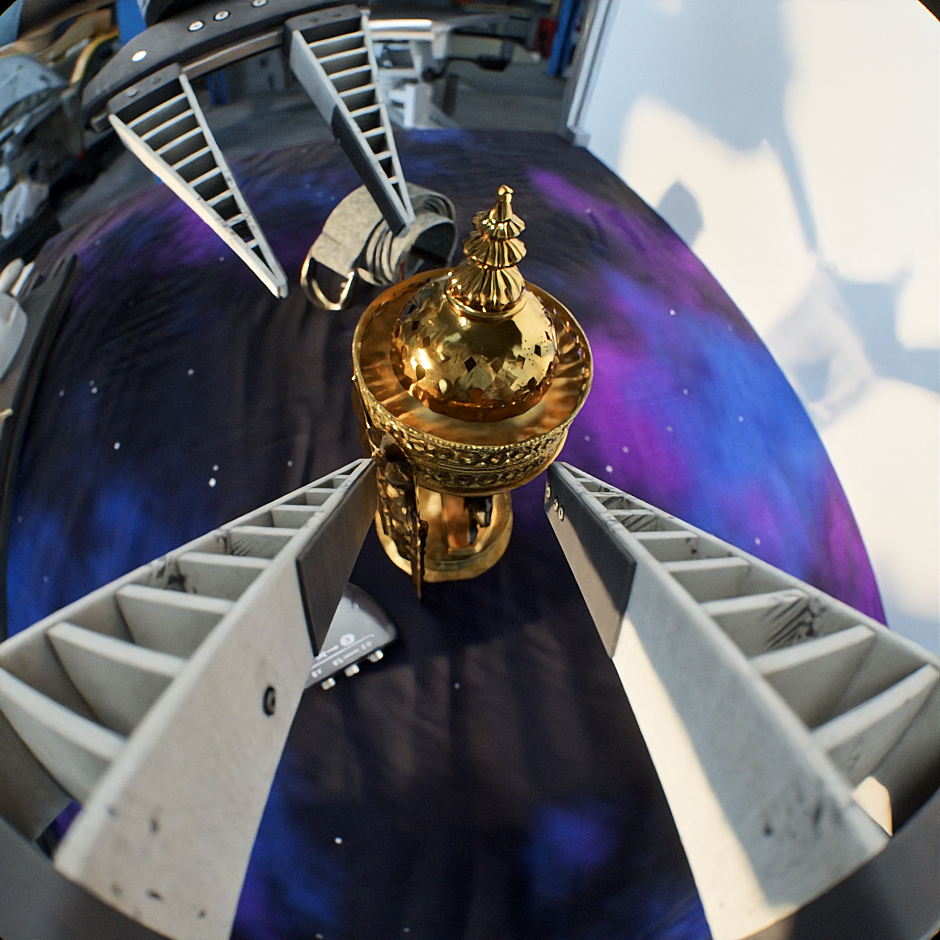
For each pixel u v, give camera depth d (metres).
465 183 0.393
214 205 0.107
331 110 0.119
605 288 0.335
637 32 0.282
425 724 0.188
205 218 0.116
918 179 0.107
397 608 0.211
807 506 0.268
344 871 0.145
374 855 0.152
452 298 0.089
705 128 0.293
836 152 0.171
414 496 0.100
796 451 0.289
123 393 0.244
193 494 0.222
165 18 0.060
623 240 0.378
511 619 0.215
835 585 0.241
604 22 0.304
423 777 0.175
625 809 0.173
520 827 0.167
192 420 0.242
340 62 0.108
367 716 0.186
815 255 0.247
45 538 0.191
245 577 0.053
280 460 0.238
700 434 0.281
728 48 0.196
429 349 0.093
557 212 0.384
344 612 0.187
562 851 0.161
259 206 0.351
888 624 0.229
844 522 0.267
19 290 0.290
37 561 0.183
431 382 0.096
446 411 0.101
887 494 0.232
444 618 0.212
